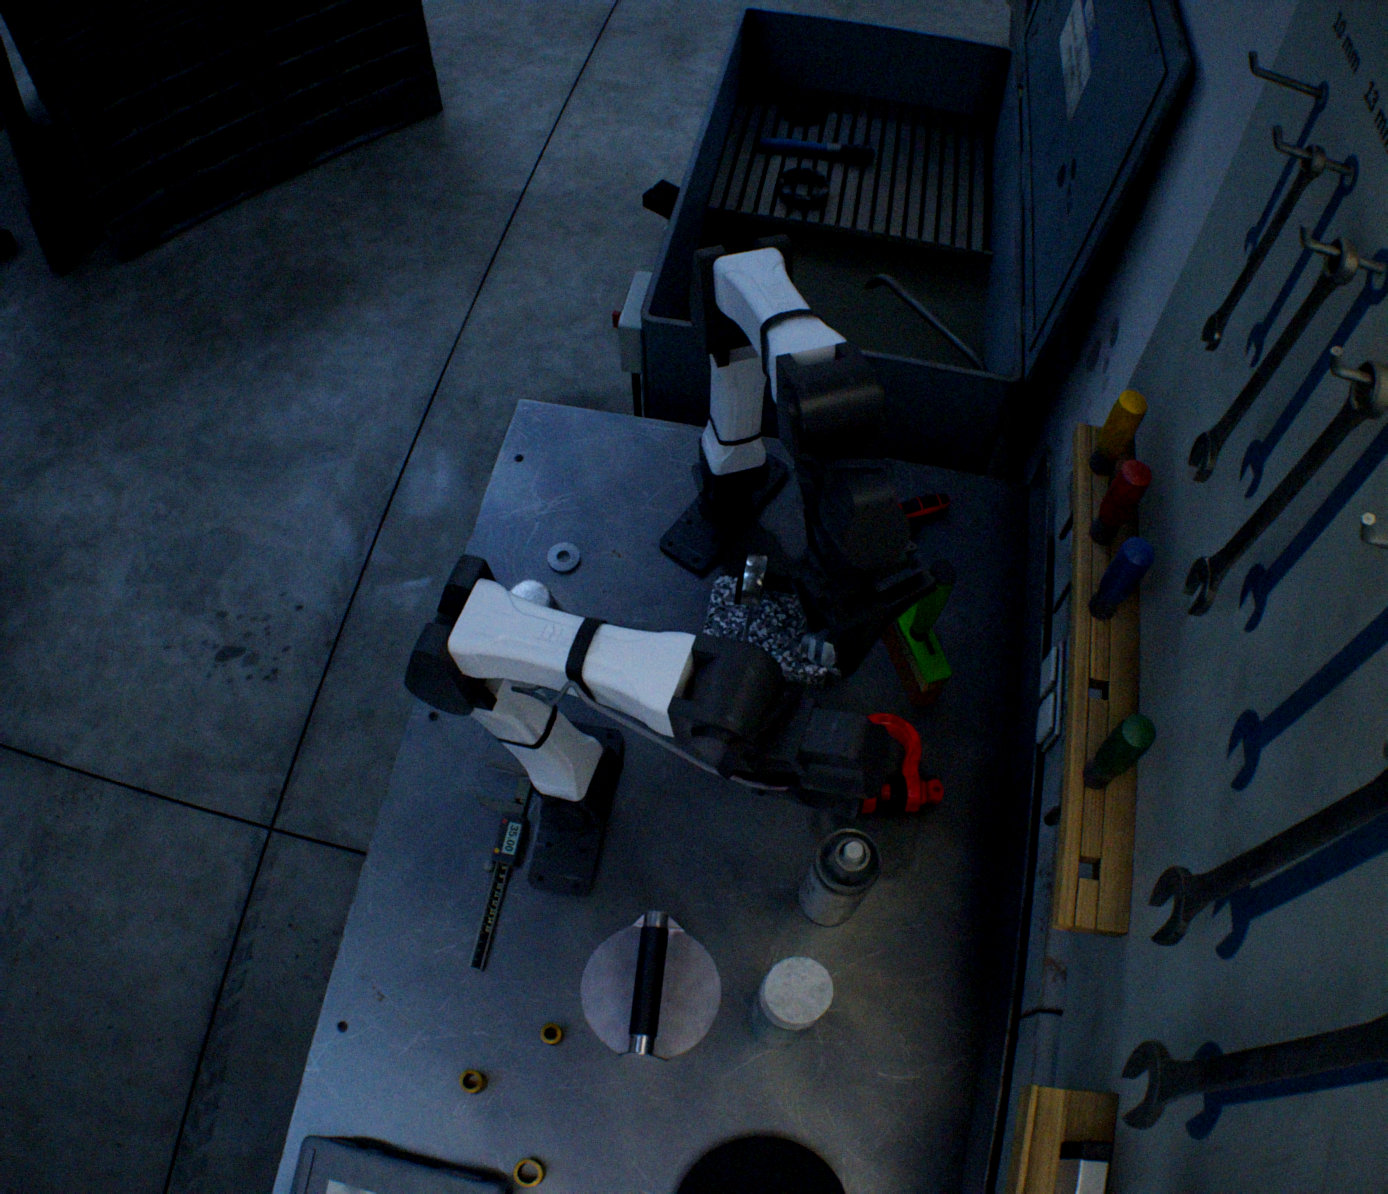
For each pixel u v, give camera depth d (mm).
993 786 1212
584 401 2619
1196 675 756
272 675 2266
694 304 1039
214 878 2044
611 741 1231
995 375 1455
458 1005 1094
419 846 1180
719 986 1104
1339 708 524
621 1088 1053
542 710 968
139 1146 1768
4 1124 1763
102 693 2241
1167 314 949
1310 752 550
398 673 2270
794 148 1933
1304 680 574
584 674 780
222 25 2568
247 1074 1854
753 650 772
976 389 1479
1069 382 1449
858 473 812
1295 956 512
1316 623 570
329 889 2040
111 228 2805
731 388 1110
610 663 777
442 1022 1085
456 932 1133
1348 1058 383
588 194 2994
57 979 1923
